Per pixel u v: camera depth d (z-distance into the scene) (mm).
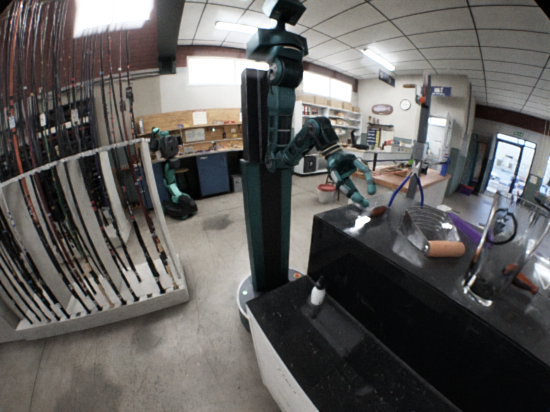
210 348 979
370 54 2698
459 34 1123
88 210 955
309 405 235
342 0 1324
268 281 1144
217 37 2377
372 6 1303
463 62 1759
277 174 855
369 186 402
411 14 1201
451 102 2751
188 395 690
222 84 3199
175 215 2599
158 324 1090
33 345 567
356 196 406
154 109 2755
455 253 234
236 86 3335
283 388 375
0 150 1117
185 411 605
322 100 4195
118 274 1229
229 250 1951
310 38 2530
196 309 1253
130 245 1992
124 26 1660
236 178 3585
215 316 1209
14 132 368
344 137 5440
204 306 1284
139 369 763
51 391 385
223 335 1073
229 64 3087
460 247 232
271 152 683
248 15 1792
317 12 1681
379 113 4608
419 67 2750
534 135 2024
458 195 3849
